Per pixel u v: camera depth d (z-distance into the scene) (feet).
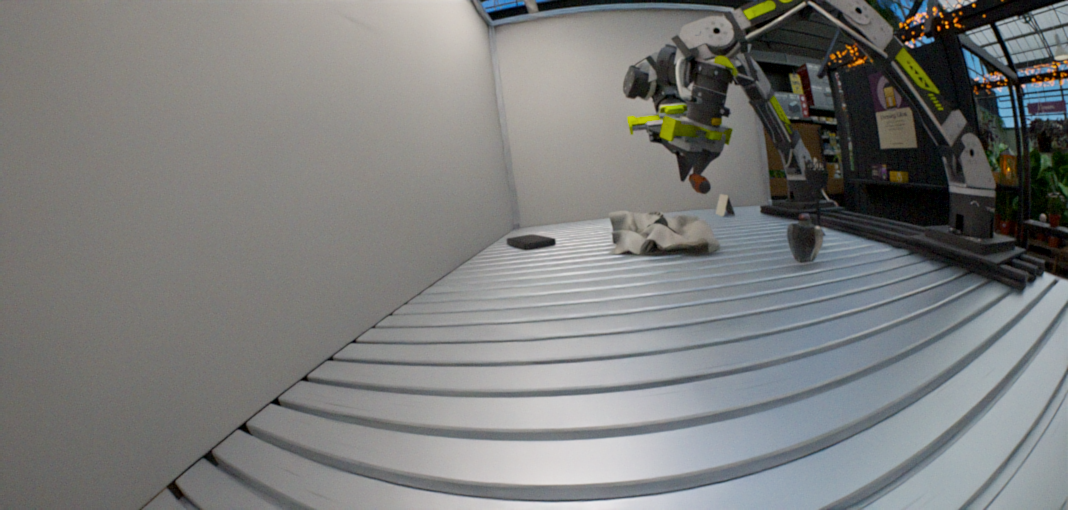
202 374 0.451
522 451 0.499
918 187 3.352
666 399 0.573
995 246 0.366
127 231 0.289
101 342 0.200
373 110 1.269
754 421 0.441
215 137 0.520
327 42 0.911
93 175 0.187
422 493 0.408
